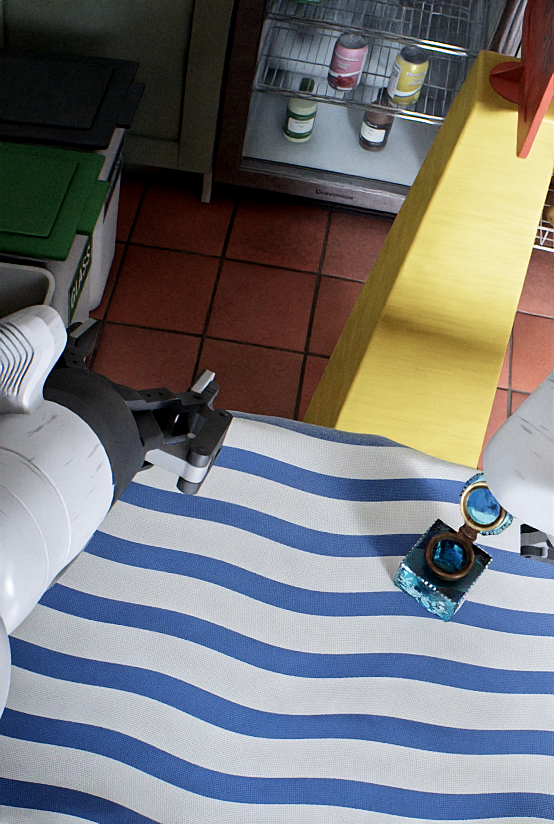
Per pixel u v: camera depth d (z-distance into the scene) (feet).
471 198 3.702
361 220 7.541
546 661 3.147
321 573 3.061
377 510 3.207
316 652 2.951
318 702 2.888
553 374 2.035
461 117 3.540
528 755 2.999
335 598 3.040
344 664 2.960
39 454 1.457
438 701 2.994
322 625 2.992
